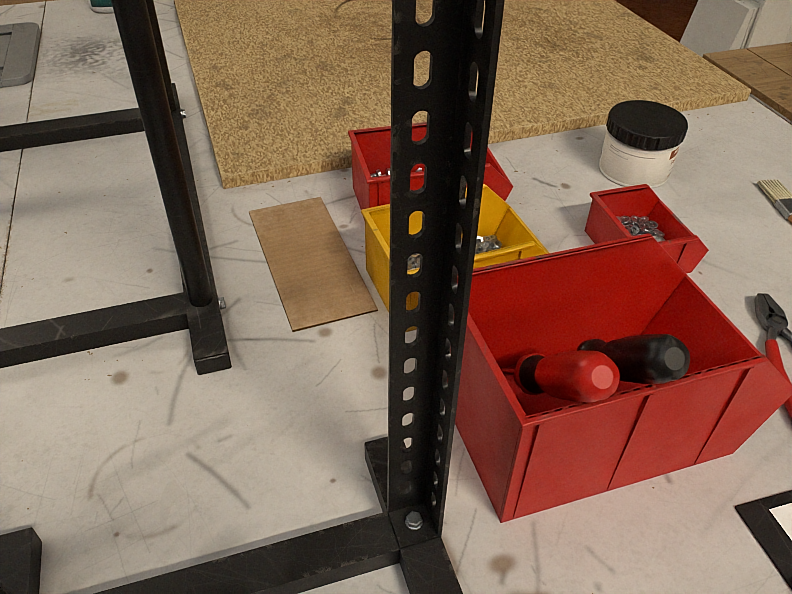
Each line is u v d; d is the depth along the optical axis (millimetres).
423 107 278
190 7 1191
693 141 913
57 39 1130
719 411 494
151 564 479
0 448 547
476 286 531
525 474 463
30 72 1015
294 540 472
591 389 407
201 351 599
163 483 526
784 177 852
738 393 479
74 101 973
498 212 725
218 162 827
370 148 791
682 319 603
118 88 1004
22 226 759
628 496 523
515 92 971
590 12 1198
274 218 770
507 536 498
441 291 351
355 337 642
